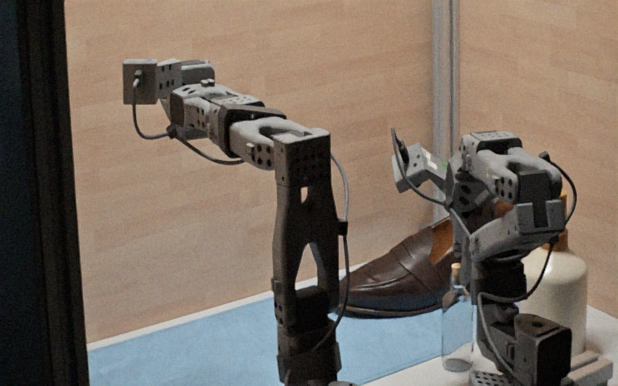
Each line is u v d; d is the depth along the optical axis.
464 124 1.731
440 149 1.741
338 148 1.664
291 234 1.068
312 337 1.096
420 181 1.281
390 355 1.437
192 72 1.256
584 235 1.541
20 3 0.763
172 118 1.240
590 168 1.515
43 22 0.781
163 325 1.544
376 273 1.546
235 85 1.556
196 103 1.202
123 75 1.196
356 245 1.710
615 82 1.455
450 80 1.726
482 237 1.181
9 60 0.789
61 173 0.801
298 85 1.610
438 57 1.722
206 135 1.278
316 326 1.100
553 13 1.536
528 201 1.106
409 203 1.752
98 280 1.492
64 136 0.797
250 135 1.102
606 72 1.466
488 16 1.651
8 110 0.806
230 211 1.584
